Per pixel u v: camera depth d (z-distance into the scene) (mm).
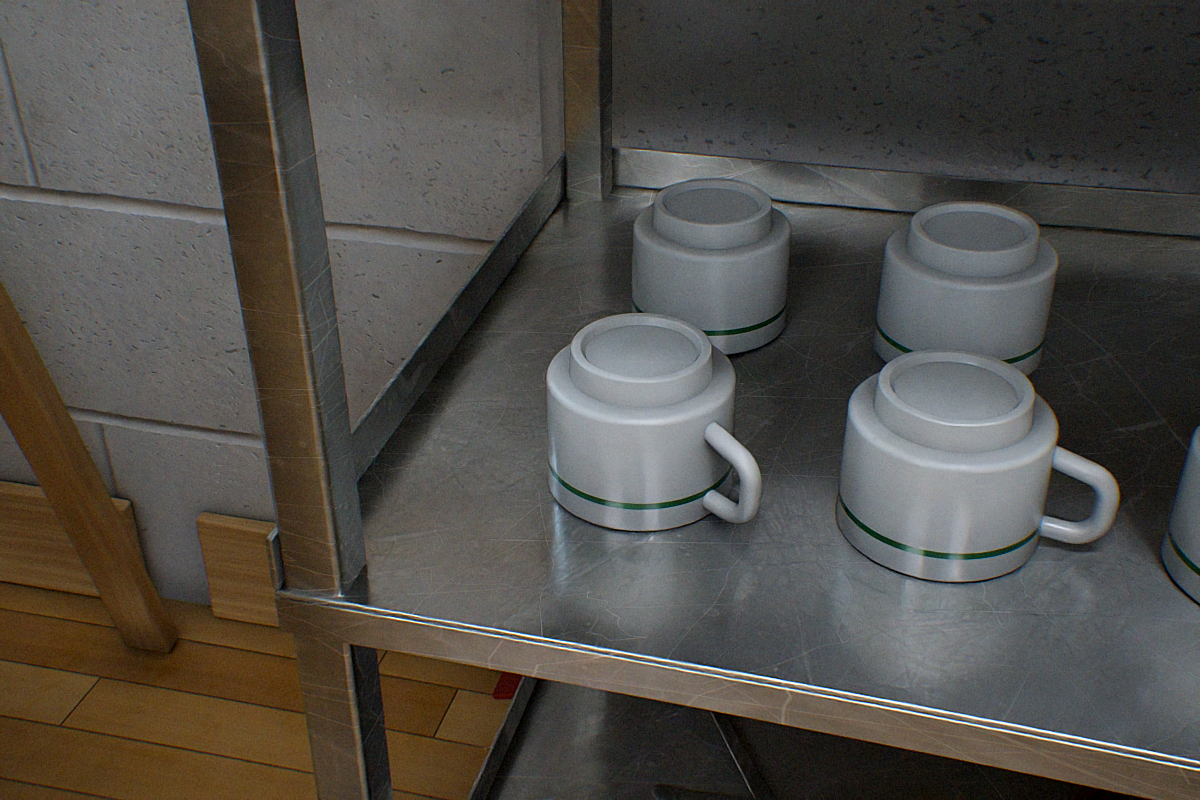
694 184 718
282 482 522
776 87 878
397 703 1159
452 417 655
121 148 1033
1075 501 595
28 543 1261
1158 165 843
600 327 592
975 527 535
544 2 889
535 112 930
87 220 1075
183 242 1062
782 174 850
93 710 1160
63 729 1143
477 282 729
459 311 707
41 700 1171
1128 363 690
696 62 883
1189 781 479
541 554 566
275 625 1235
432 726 1136
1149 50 812
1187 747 479
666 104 902
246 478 1173
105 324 1125
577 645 522
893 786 891
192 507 1207
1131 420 648
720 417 567
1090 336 713
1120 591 546
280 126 445
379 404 621
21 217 1090
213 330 1099
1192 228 804
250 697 1168
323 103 969
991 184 820
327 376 503
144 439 1180
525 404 664
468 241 995
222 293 1078
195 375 1128
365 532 580
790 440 636
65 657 1214
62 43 1000
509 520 586
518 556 565
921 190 832
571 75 826
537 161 948
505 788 891
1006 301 648
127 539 1123
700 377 564
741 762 897
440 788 1082
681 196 711
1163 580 552
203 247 1060
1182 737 483
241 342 1098
